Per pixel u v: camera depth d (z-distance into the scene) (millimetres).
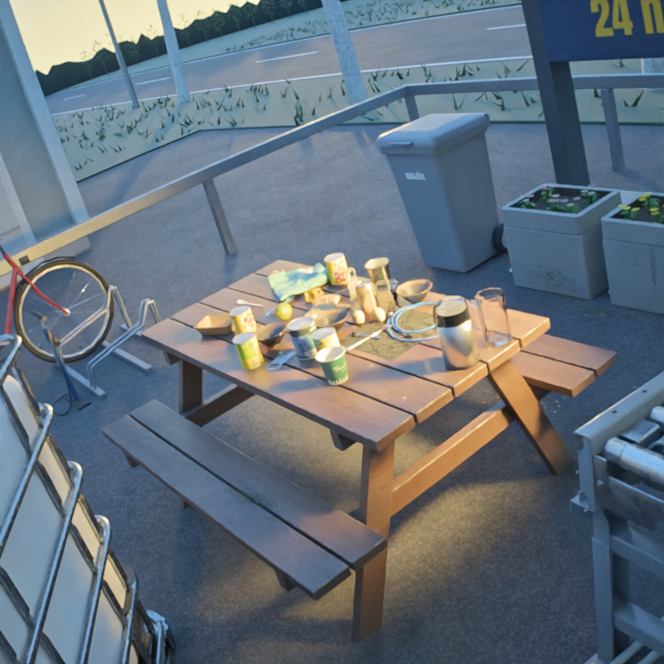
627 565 1904
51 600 1851
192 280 5972
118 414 4274
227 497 2525
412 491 2439
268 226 6702
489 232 4717
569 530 2571
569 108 4354
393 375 2340
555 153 4473
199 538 3089
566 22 3944
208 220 7444
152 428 3083
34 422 2095
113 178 11180
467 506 2835
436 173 4381
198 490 2605
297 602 2624
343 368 2365
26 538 1830
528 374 2694
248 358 2615
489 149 7062
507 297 4267
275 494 2472
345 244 5750
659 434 1690
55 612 1849
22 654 1615
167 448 2911
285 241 6199
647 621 1866
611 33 3767
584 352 2718
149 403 3288
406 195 4697
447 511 2841
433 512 2858
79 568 2087
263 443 3608
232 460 2718
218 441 2858
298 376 2497
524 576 2446
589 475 1693
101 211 9299
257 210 7272
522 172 6193
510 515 2725
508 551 2569
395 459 3221
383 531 2343
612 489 1655
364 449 2267
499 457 3040
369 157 7961
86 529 2229
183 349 2940
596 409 3135
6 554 1702
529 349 2842
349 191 7003
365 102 6786
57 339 4395
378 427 2111
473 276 4636
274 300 3133
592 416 3101
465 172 4476
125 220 8472
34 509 1927
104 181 11183
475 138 4462
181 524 3206
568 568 2419
